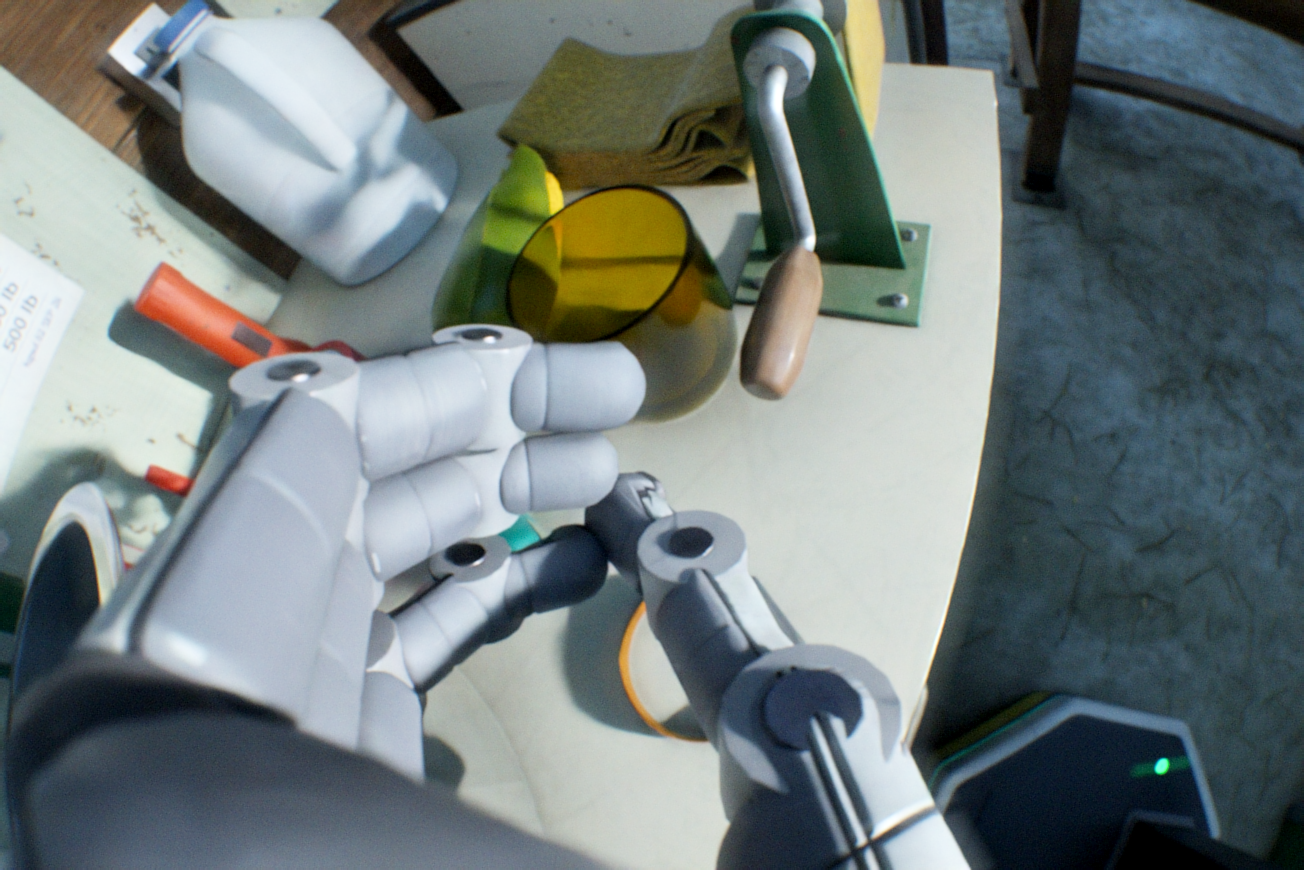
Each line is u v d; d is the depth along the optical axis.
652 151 0.297
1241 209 0.772
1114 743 0.504
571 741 0.222
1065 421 0.909
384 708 0.070
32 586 0.175
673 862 0.184
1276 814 0.367
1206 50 0.887
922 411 0.211
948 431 0.204
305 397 0.054
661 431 0.261
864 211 0.209
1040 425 0.934
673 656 0.080
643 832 0.194
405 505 0.080
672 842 0.188
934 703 0.853
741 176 0.293
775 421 0.239
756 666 0.066
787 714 0.058
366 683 0.072
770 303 0.185
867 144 0.175
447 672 0.089
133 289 0.369
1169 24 0.984
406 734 0.069
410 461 0.071
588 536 0.105
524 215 0.292
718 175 0.302
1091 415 0.886
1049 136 0.956
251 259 0.466
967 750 0.672
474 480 0.091
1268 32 0.717
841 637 0.194
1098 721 0.530
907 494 0.203
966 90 0.255
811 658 0.066
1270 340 0.680
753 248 0.272
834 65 0.149
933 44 0.732
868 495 0.210
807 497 0.221
